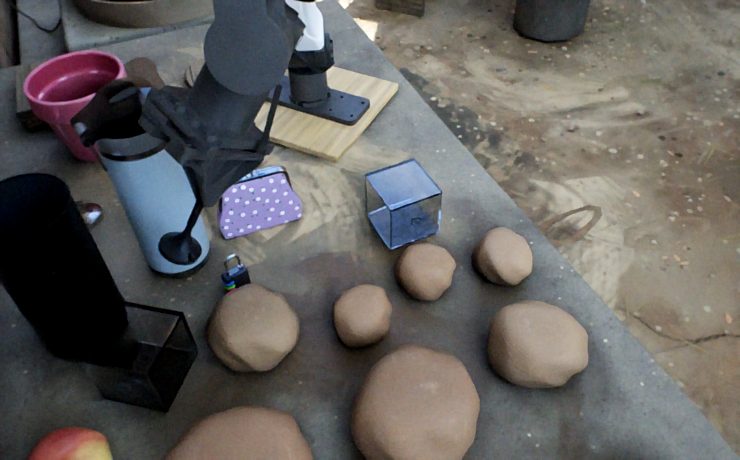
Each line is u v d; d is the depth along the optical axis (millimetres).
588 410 664
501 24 2844
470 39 2756
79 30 1369
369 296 708
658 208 1993
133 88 641
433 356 617
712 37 2742
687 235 1907
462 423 577
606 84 2491
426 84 2507
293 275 799
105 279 687
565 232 1923
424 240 839
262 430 563
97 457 573
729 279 1787
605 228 1933
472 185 917
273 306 683
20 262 589
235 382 691
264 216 836
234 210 811
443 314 753
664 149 2201
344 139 976
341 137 980
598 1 2987
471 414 585
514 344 653
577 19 2658
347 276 796
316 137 980
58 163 963
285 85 1066
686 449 632
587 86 2482
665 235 1910
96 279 667
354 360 708
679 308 1718
